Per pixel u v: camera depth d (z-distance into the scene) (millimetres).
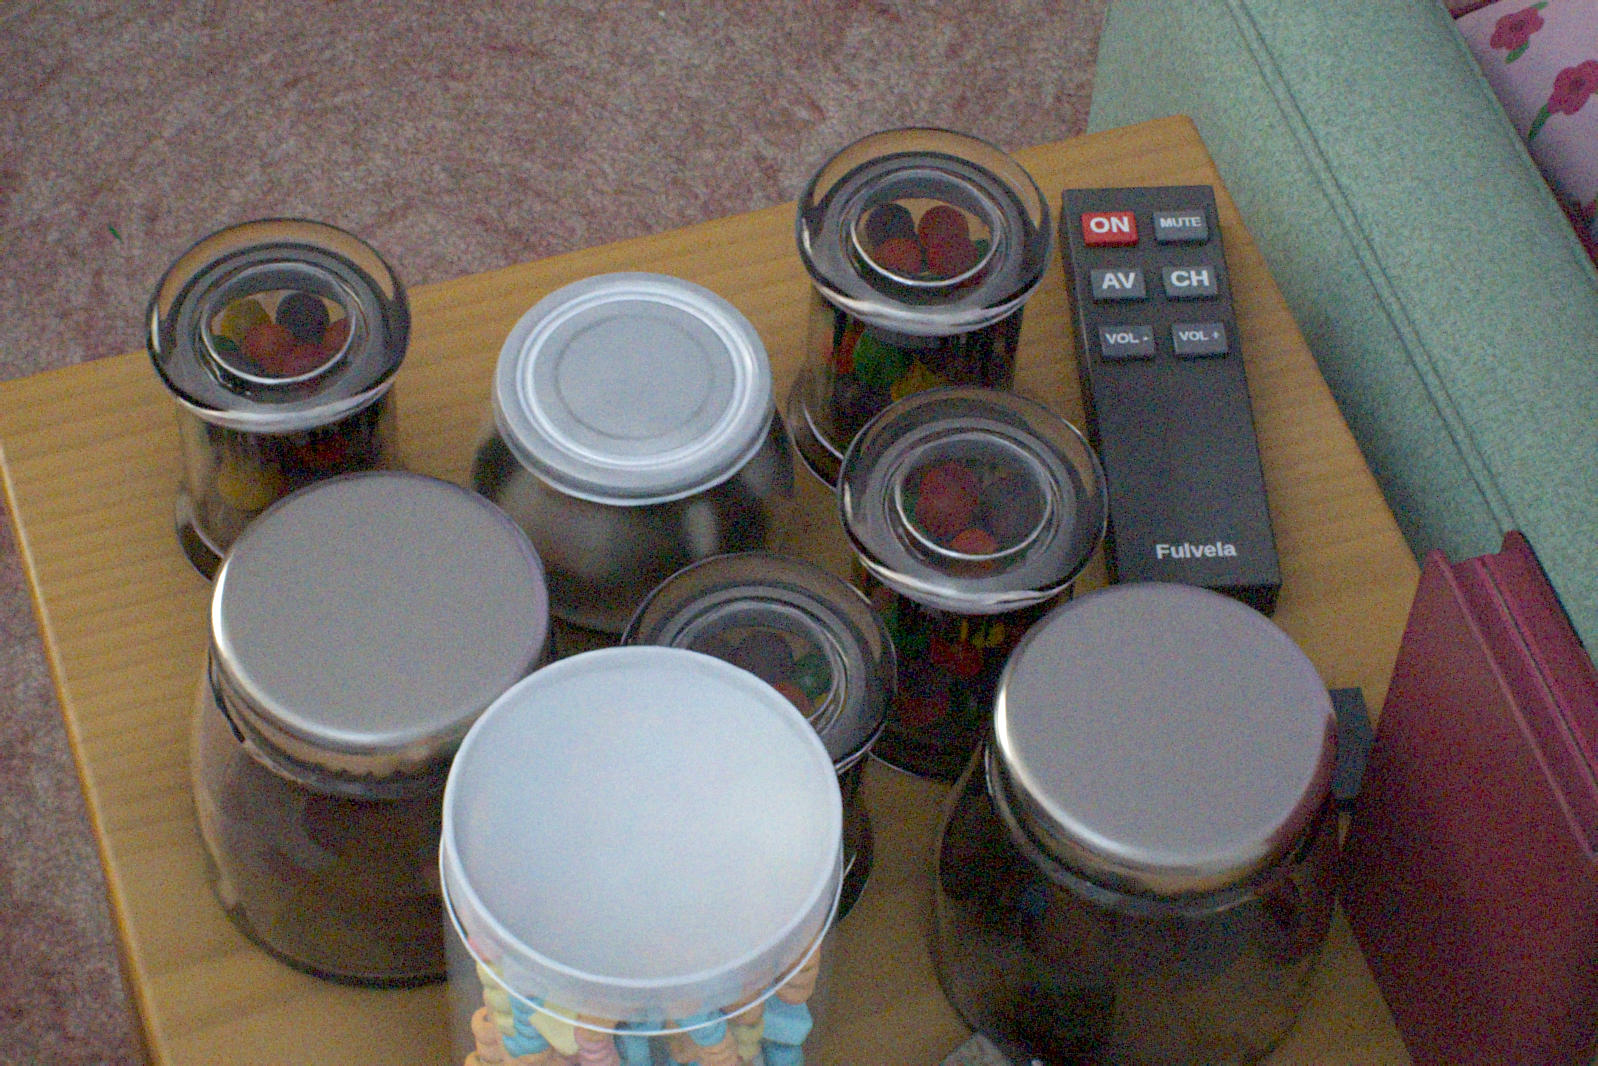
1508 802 1105
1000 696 1159
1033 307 1390
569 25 2292
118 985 1928
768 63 2281
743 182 2230
